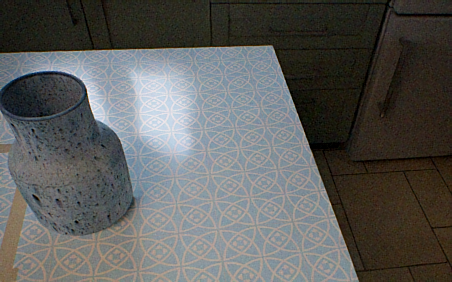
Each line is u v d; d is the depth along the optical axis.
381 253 1.645
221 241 0.753
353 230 1.707
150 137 0.911
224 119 0.969
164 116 0.959
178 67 1.087
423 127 1.804
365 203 1.805
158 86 1.029
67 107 0.687
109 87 1.012
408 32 1.437
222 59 1.127
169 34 1.388
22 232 0.733
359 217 1.753
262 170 0.874
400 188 1.878
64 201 0.658
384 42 1.483
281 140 0.937
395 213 1.782
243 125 0.960
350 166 1.943
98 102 0.973
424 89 1.642
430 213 1.797
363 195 1.834
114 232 0.748
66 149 0.624
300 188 0.849
